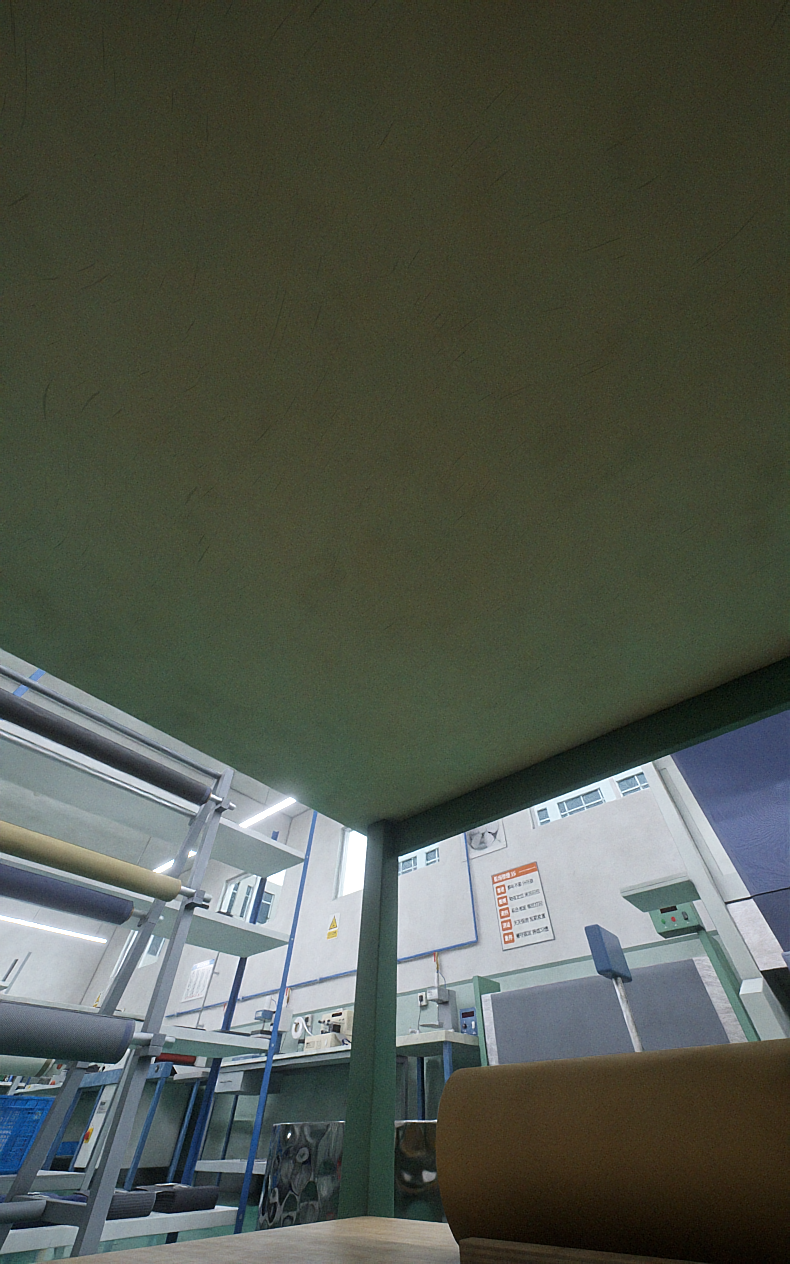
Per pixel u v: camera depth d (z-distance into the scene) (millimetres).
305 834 6443
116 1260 364
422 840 936
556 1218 325
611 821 3619
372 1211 568
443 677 702
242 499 505
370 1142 611
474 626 632
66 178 336
